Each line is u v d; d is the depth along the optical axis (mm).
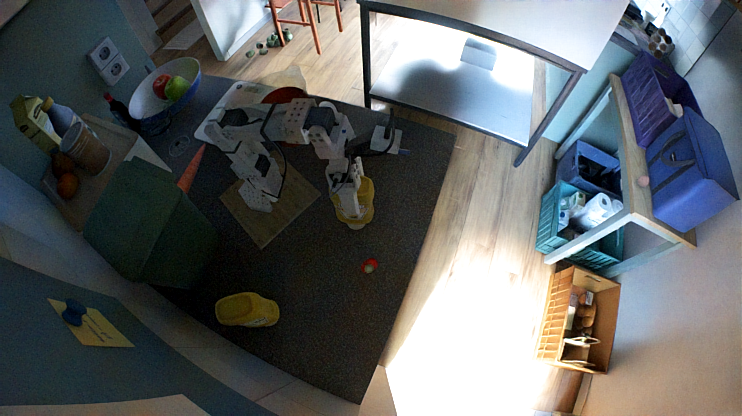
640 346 849
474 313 1344
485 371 1222
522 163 1696
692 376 487
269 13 2418
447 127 1813
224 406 211
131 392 139
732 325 397
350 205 432
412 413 1156
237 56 2226
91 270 336
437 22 1084
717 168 461
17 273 133
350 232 570
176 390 188
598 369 1024
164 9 2325
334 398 424
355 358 473
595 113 1263
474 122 1541
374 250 554
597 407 926
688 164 564
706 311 542
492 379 1203
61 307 162
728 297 453
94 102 593
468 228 1528
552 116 1232
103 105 630
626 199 850
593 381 1060
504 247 1478
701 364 470
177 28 2553
